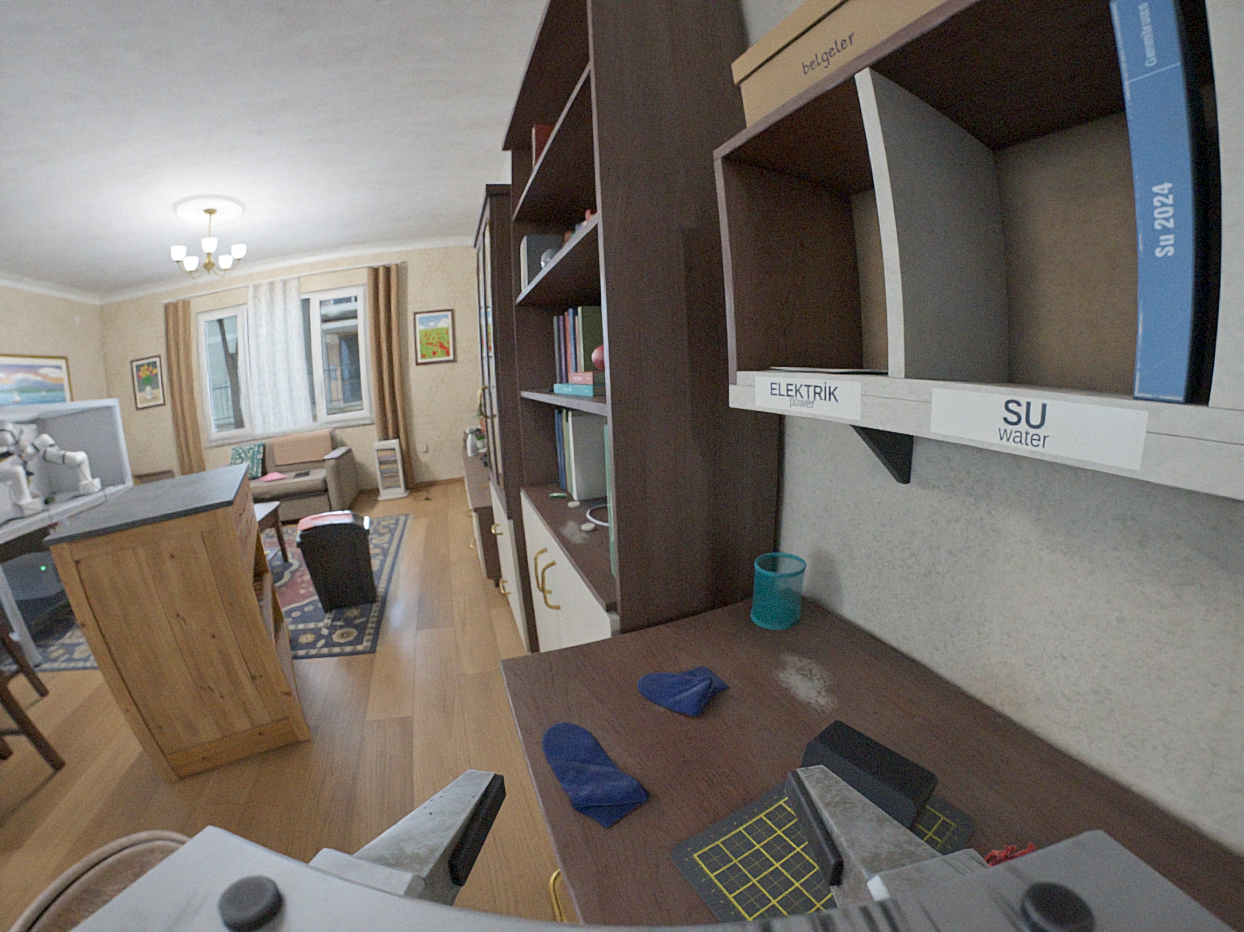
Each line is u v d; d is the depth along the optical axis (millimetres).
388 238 4024
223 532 1006
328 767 1095
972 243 311
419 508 4070
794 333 527
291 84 1352
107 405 1974
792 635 625
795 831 299
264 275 3775
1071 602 312
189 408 3630
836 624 635
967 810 268
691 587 766
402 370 4582
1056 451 185
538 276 1039
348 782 1052
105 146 1198
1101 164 218
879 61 228
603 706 511
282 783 986
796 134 372
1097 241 244
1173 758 195
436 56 1451
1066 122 226
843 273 540
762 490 779
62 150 1080
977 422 238
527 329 1436
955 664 456
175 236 2422
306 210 2821
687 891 260
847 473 645
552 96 982
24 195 1206
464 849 59
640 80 560
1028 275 320
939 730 376
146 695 834
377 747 1225
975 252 315
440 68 1549
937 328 304
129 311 3183
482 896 749
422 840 57
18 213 1303
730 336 506
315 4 958
